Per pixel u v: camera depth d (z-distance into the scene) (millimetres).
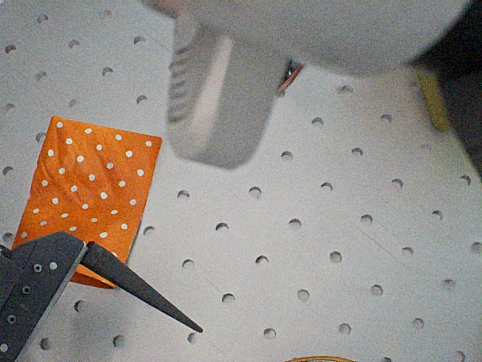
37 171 731
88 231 700
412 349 685
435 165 741
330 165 741
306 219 724
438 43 156
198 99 184
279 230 721
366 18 135
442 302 699
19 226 711
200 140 185
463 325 692
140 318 694
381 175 738
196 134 184
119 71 773
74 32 788
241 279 706
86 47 782
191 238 718
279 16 134
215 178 737
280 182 736
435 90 648
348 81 769
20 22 792
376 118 757
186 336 689
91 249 536
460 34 153
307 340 688
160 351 685
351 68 154
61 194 729
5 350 499
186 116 187
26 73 773
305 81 769
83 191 729
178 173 739
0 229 721
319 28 137
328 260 712
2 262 424
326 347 686
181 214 726
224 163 194
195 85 187
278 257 713
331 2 130
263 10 133
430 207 728
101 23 791
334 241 717
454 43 155
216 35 183
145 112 759
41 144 748
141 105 774
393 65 150
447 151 746
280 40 144
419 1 133
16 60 778
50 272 518
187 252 714
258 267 710
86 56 779
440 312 696
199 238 718
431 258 712
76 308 706
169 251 714
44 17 802
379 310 697
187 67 193
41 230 699
